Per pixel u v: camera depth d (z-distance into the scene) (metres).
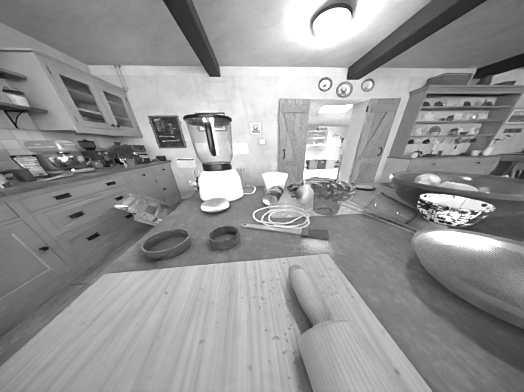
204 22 1.278
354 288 0.218
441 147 2.709
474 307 0.190
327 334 0.117
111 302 0.189
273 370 0.129
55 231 1.028
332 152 5.913
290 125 2.290
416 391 0.117
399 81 2.205
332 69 2.081
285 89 2.153
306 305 0.153
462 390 0.127
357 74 1.990
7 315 0.814
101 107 1.677
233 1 1.097
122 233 1.535
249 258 0.280
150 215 1.411
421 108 2.227
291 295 0.193
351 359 0.103
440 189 0.339
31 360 0.139
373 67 1.815
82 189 1.206
